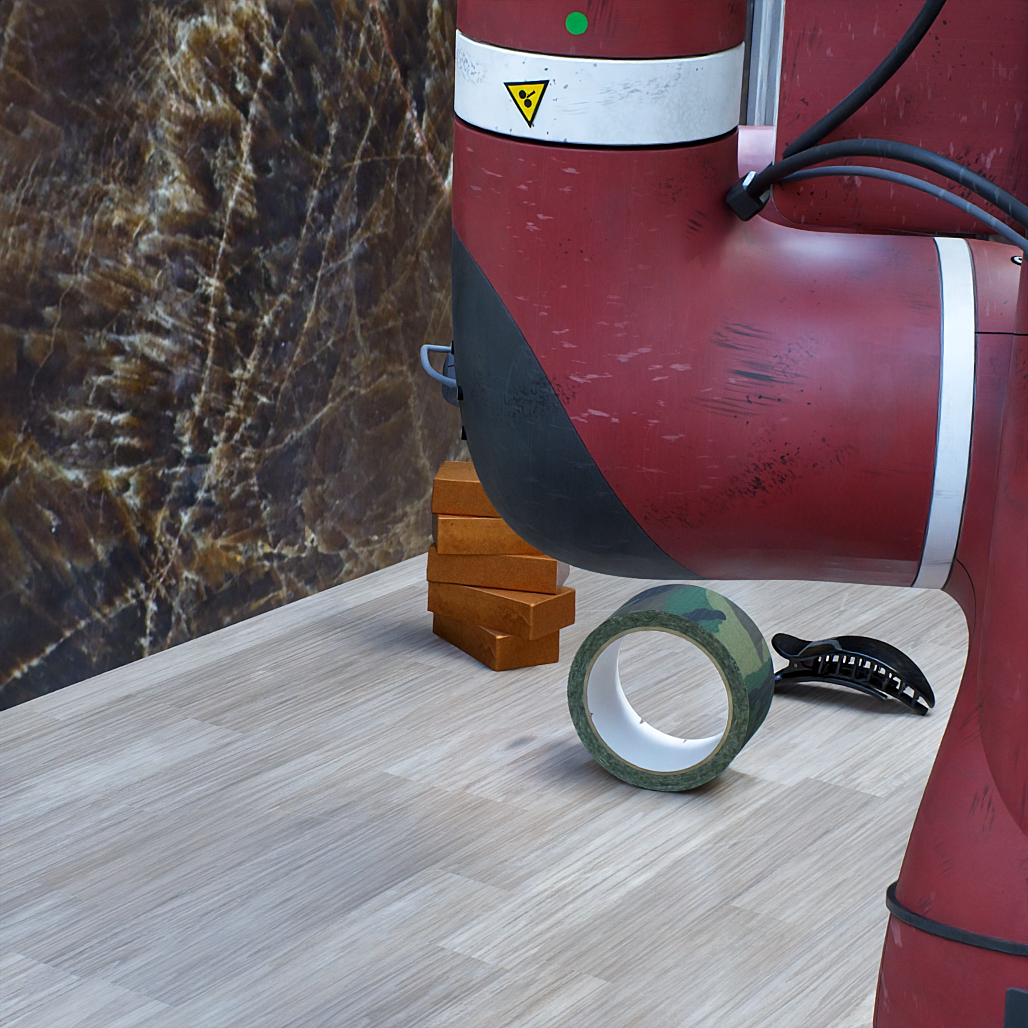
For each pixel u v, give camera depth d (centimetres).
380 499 181.7
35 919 122.8
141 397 156.7
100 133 148.9
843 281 88.1
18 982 116.1
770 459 87.2
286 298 167.5
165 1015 113.5
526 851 133.6
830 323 87.1
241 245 162.4
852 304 87.5
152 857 130.7
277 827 135.4
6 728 148.3
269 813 137.2
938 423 86.5
